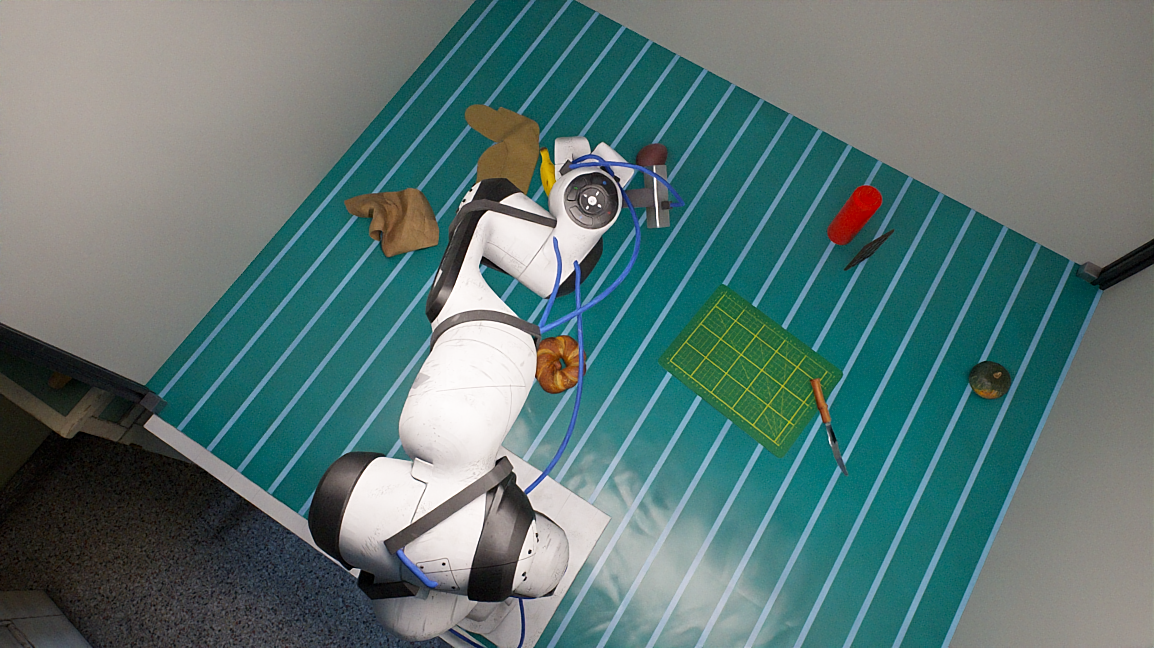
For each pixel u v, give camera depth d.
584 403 1.458
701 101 1.688
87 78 1.009
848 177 1.631
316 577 2.191
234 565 2.198
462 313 0.781
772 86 1.639
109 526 2.228
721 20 1.561
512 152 1.626
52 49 0.947
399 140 1.642
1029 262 1.572
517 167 1.621
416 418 0.692
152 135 1.152
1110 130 1.272
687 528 1.385
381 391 1.459
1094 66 1.194
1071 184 1.411
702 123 1.669
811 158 1.645
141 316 1.343
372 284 1.531
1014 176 1.471
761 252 1.569
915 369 1.492
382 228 1.489
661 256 1.562
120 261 1.231
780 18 1.468
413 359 1.481
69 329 1.214
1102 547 1.086
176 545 2.214
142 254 1.265
